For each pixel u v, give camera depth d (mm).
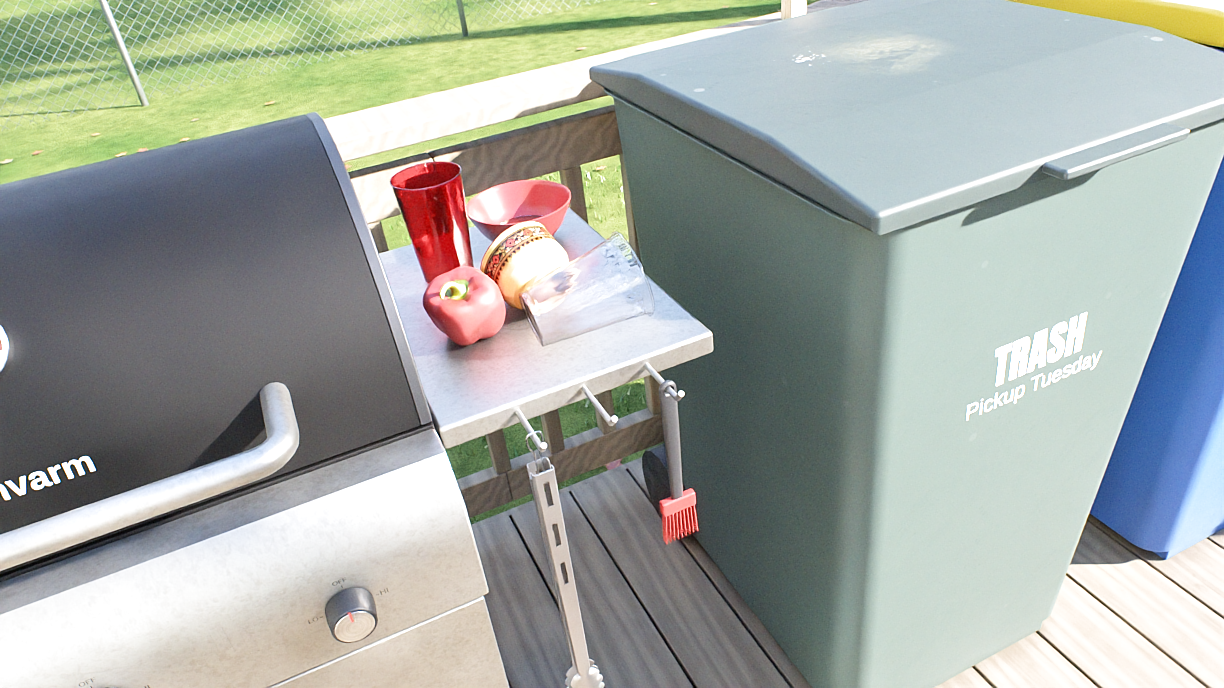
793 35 1291
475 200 1118
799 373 1107
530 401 830
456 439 813
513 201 1149
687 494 915
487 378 862
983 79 1035
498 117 1411
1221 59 1045
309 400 738
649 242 1429
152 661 694
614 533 1888
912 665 1401
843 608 1262
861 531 1149
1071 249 1015
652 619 1690
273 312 726
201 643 707
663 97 1154
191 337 706
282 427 669
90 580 679
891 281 911
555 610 1728
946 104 989
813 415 1113
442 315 874
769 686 1533
